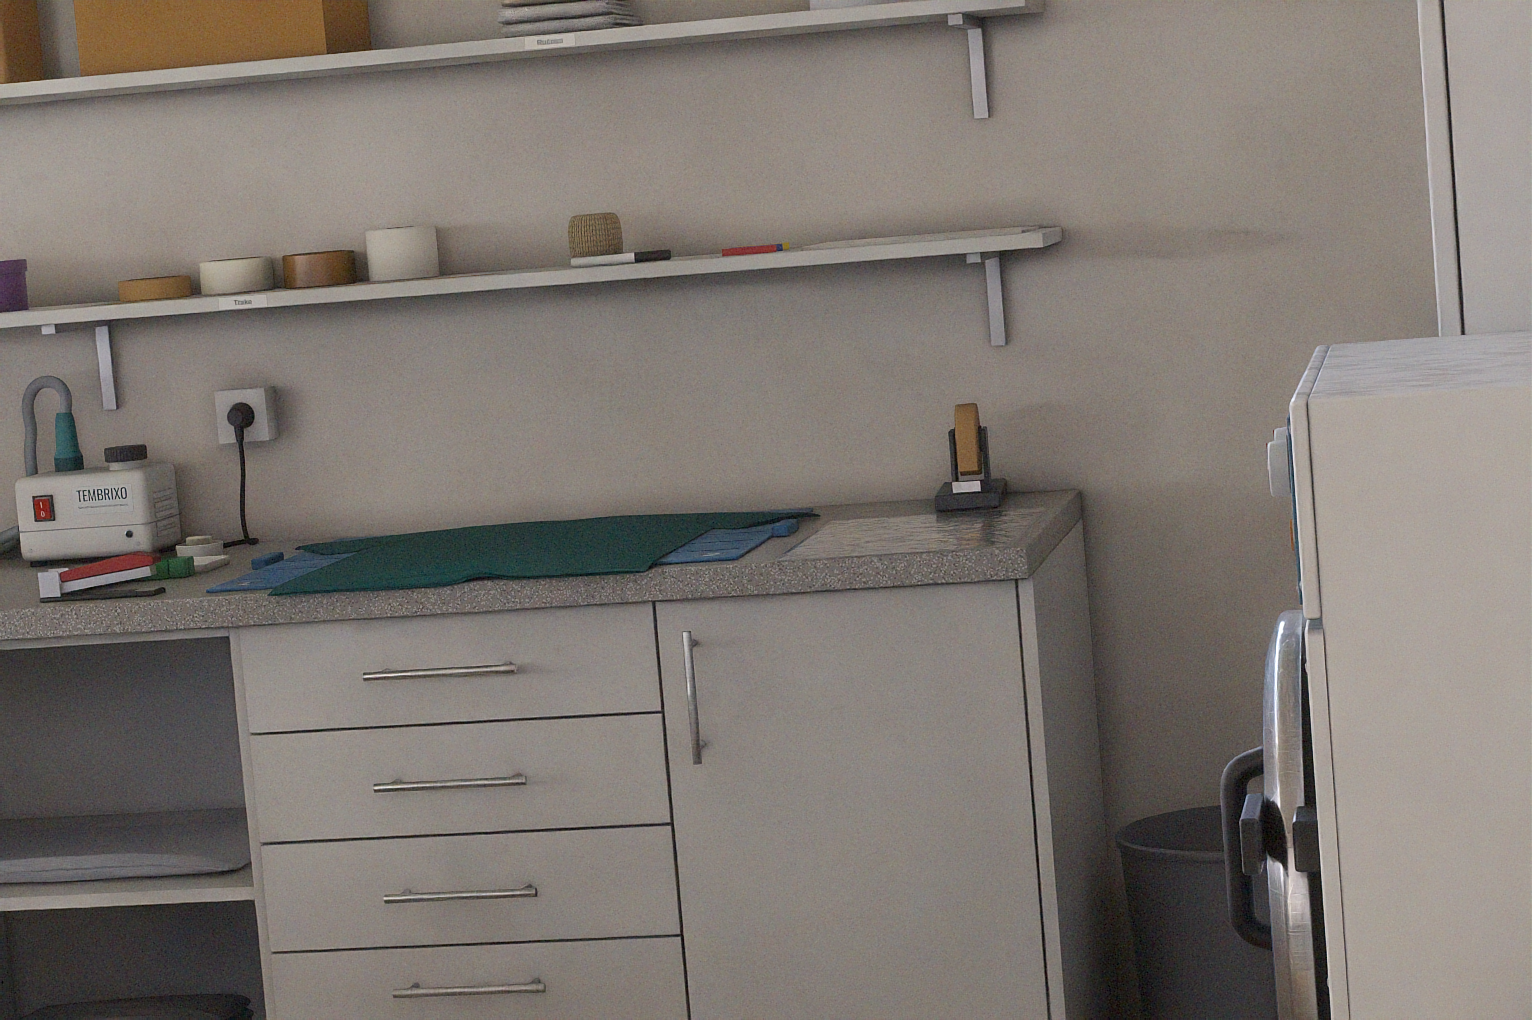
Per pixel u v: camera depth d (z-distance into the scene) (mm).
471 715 4587
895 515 4917
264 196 5260
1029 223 5065
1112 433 5076
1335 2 4957
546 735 4572
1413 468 2367
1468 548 2366
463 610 4532
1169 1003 4790
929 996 4520
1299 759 2532
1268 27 4977
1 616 4644
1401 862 2396
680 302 5166
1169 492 5070
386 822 4623
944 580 4419
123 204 5300
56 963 5416
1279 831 2516
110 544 5170
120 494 5159
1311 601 2388
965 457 4963
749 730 4524
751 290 5146
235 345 5293
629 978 4587
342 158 5233
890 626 4478
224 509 5323
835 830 4518
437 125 5202
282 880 4657
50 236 5325
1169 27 5001
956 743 4479
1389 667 2383
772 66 5106
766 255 4873
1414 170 4962
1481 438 2357
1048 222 5060
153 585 4797
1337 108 4972
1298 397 2400
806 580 4449
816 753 4512
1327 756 2397
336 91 5224
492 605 4525
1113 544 5093
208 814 5296
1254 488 5049
